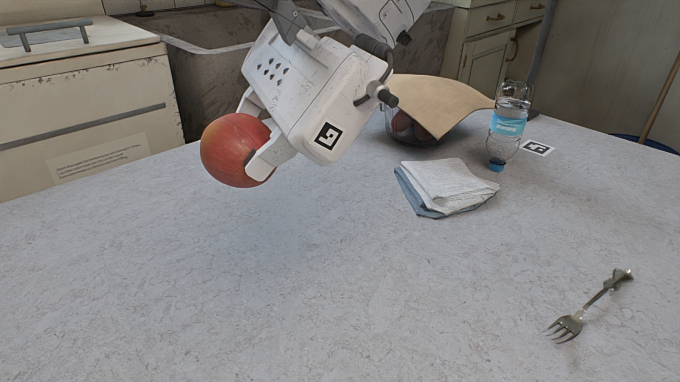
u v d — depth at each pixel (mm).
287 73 324
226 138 330
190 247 564
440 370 415
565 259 559
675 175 757
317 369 413
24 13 978
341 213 637
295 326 457
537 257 561
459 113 734
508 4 1768
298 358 423
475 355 431
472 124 935
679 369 422
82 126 842
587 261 556
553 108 2313
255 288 503
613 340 450
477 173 749
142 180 706
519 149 834
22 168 797
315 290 502
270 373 409
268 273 525
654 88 1954
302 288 505
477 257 558
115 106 874
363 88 263
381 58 269
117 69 849
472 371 415
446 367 418
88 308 472
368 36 291
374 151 814
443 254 562
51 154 823
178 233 589
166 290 498
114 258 543
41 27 756
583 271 540
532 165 778
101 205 642
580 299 499
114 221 609
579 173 756
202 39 1329
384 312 476
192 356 423
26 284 501
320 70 292
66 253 549
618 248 580
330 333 450
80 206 639
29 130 781
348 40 1188
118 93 868
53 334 442
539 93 2337
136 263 536
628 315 479
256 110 397
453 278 524
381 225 614
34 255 544
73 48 787
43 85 769
